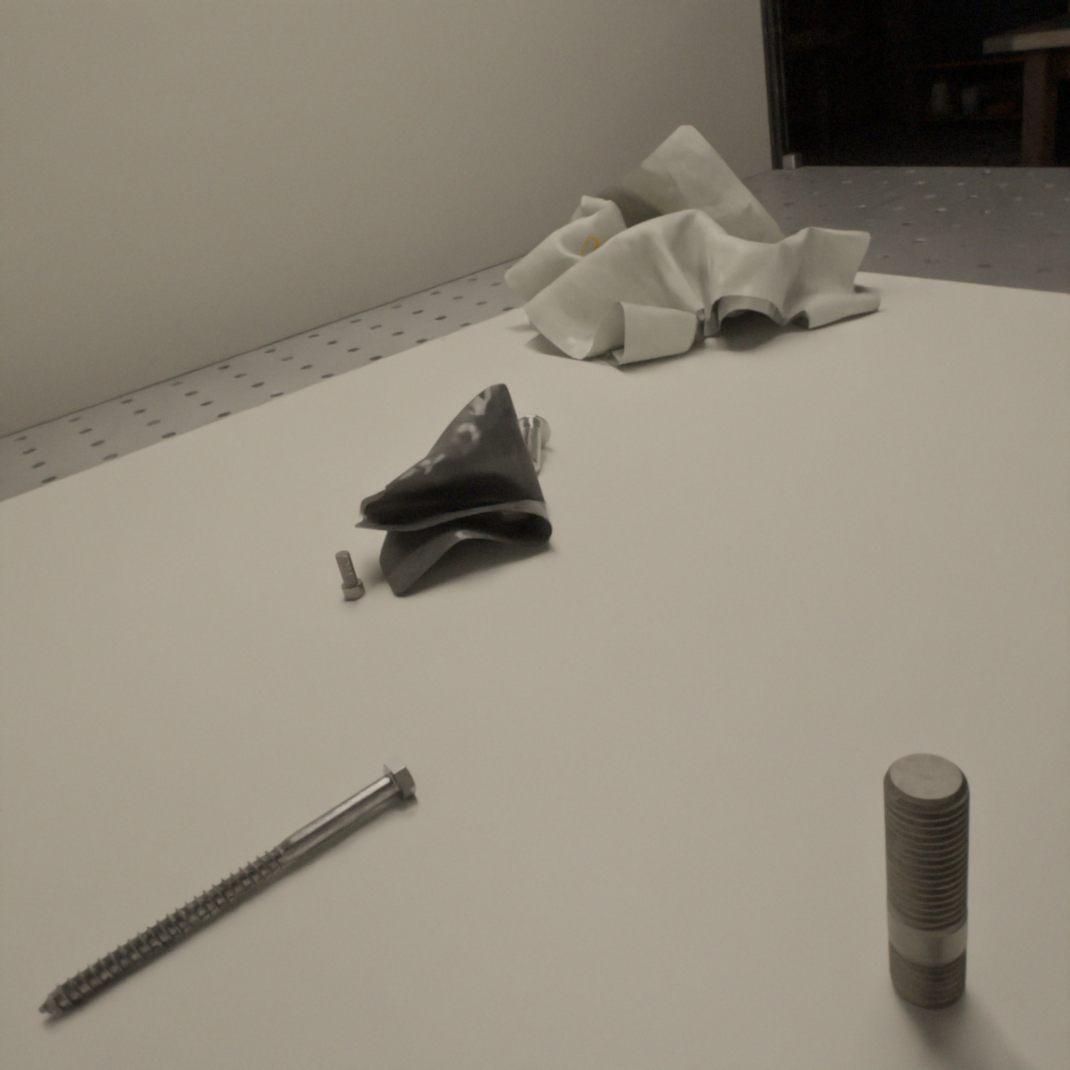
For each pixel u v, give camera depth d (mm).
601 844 343
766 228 888
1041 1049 253
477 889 336
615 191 907
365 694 449
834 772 352
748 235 887
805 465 564
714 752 372
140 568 615
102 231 929
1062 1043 254
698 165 866
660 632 447
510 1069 276
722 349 761
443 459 547
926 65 5773
